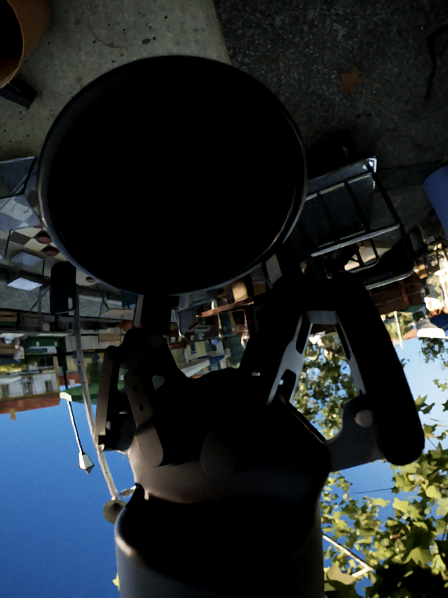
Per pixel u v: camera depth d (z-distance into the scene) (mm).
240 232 89
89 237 67
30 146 177
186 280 88
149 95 84
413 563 282
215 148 121
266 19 367
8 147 160
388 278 742
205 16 98
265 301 2535
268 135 50
